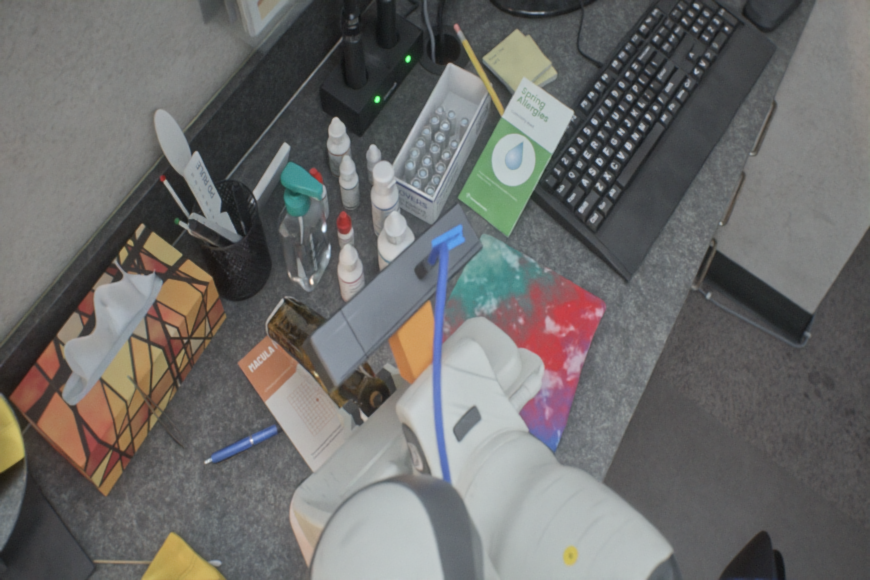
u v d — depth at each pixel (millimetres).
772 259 1773
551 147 1046
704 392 1814
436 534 353
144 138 922
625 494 1702
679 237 1033
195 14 915
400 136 1106
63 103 793
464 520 365
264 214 1045
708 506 1690
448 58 1244
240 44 1012
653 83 1125
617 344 962
